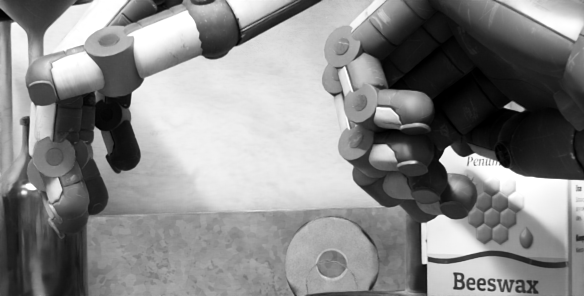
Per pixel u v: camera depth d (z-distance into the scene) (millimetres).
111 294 1397
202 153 1451
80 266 1206
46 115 858
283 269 1476
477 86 843
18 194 1183
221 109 1458
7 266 1191
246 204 1474
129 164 966
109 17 852
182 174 1443
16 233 1185
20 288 1187
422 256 1442
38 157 859
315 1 863
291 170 1495
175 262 1424
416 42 801
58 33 1381
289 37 1488
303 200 1502
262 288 1466
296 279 1350
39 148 859
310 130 1502
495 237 972
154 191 1430
